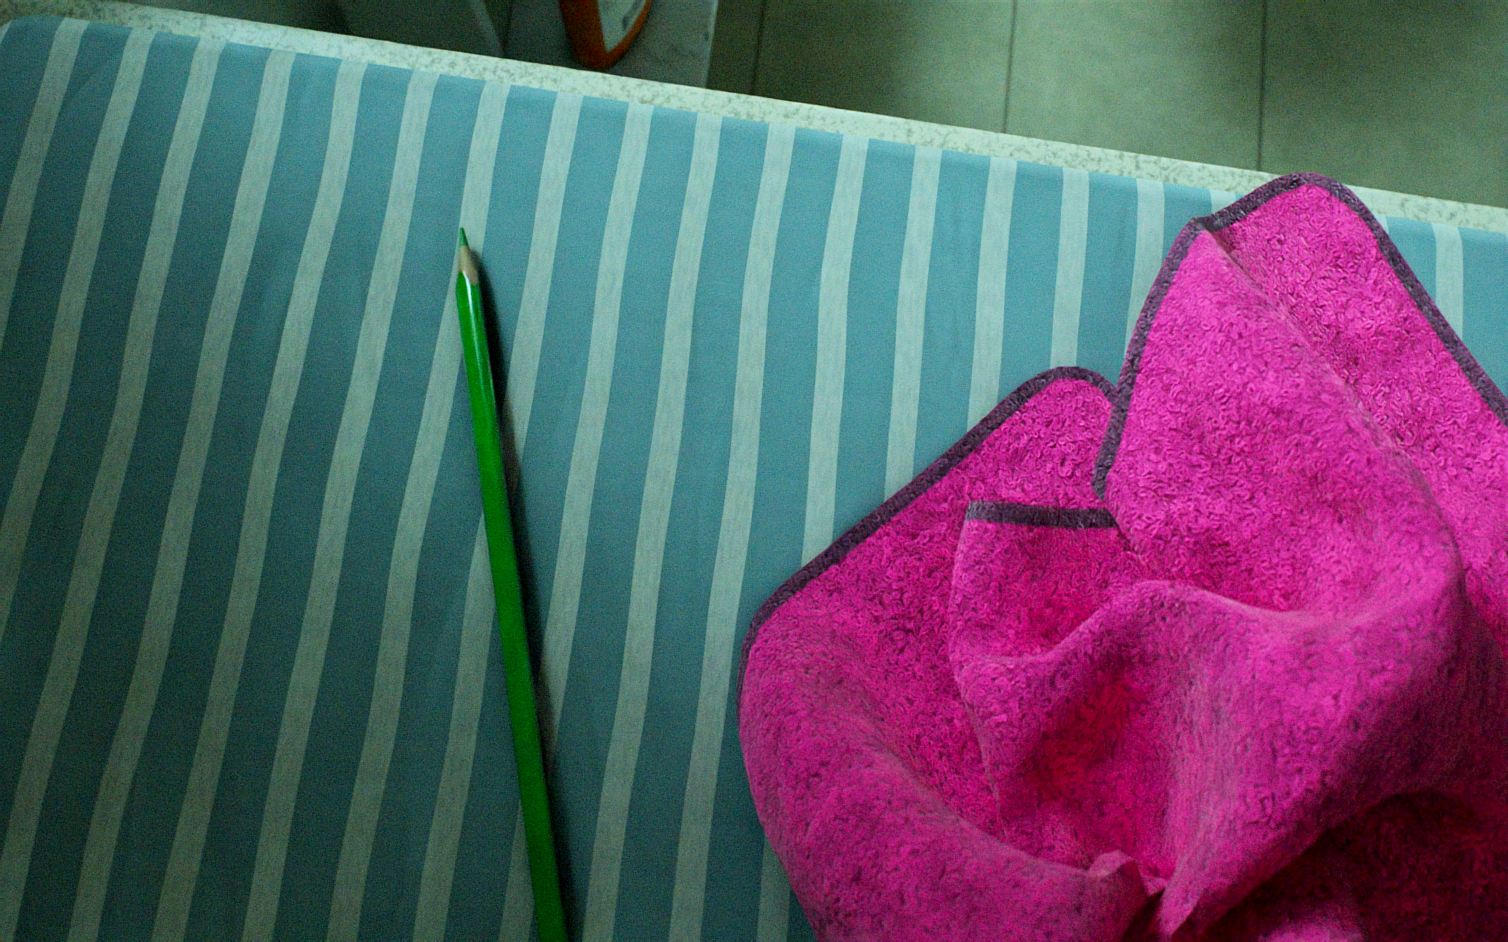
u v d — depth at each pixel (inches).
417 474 13.71
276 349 14.00
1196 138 58.37
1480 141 58.44
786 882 12.83
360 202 14.38
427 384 13.92
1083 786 12.42
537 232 14.31
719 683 13.25
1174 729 12.18
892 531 13.41
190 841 12.87
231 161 14.47
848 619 13.21
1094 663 12.10
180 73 14.70
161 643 13.30
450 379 13.94
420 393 13.90
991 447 13.64
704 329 14.08
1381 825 12.82
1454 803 12.39
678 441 13.80
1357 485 11.61
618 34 46.49
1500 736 11.43
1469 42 59.53
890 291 14.19
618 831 12.92
